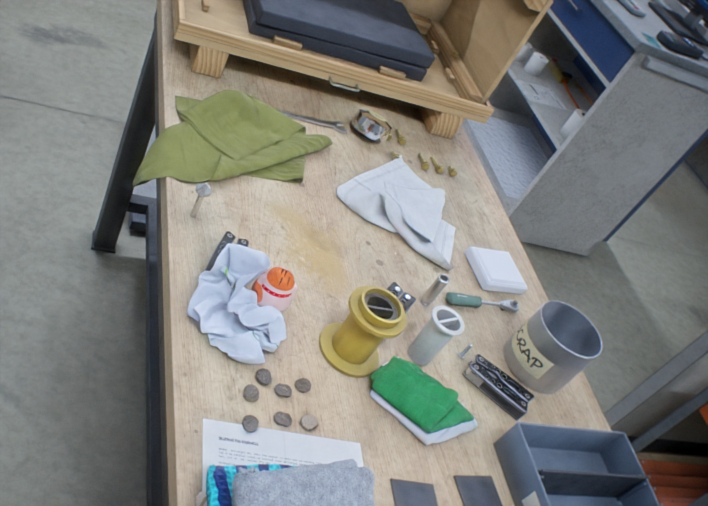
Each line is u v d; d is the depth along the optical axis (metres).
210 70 1.383
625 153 2.712
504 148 3.309
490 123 3.440
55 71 2.690
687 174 4.261
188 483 0.791
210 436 0.842
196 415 0.856
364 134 1.406
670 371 2.040
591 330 1.100
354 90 1.420
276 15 1.378
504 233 1.382
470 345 1.075
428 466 0.925
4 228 2.077
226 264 0.995
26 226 2.112
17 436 1.660
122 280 2.101
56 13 2.973
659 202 3.825
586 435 1.001
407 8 1.714
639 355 2.769
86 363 1.864
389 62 1.490
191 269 1.019
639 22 2.514
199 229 1.082
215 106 1.274
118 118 2.626
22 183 2.227
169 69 1.360
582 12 2.678
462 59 1.625
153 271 1.883
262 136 1.296
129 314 2.024
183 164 1.169
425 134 1.543
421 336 1.027
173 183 1.134
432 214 1.299
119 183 1.972
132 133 1.854
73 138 2.460
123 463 1.708
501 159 3.221
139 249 2.211
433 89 1.536
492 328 1.168
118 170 1.939
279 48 1.364
